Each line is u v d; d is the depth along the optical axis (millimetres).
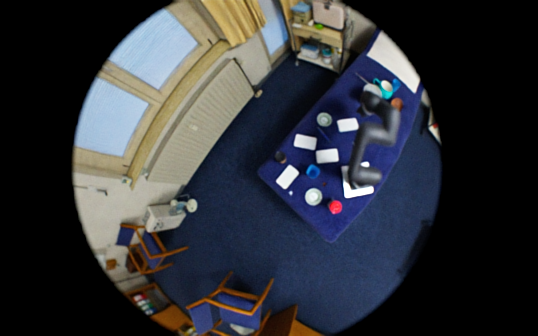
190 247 1856
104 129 790
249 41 1235
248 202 1693
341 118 900
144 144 1157
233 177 1793
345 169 837
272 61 1806
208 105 1328
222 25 822
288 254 1471
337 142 891
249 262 1583
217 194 1828
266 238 1571
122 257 1575
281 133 1689
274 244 1535
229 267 1645
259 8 829
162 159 1287
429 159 1035
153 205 1702
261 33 1320
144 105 1009
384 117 421
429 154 1039
